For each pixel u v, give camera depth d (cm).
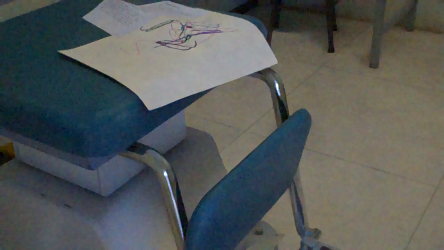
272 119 187.5
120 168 101.4
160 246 105.0
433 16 251.8
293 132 97.7
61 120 76.4
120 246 98.0
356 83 210.0
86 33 100.3
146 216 103.4
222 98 202.2
